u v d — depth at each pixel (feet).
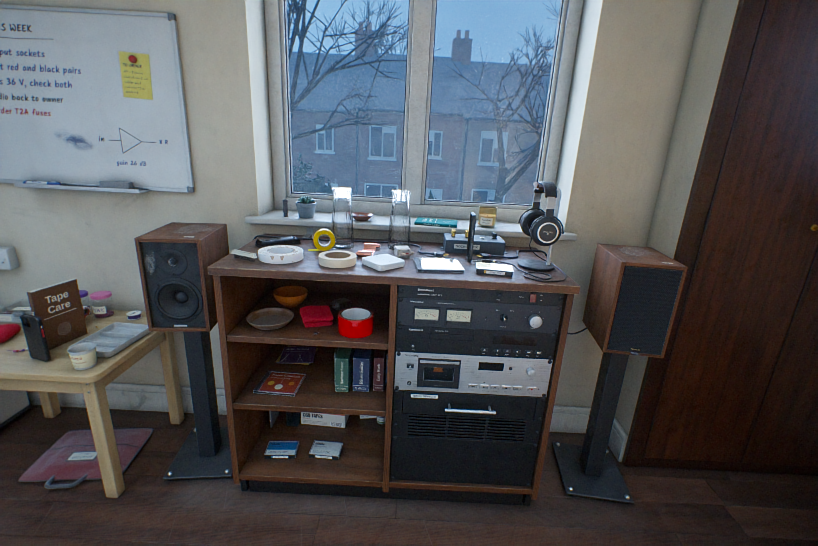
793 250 4.609
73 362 4.133
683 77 4.716
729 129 4.234
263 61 5.163
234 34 4.646
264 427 5.331
